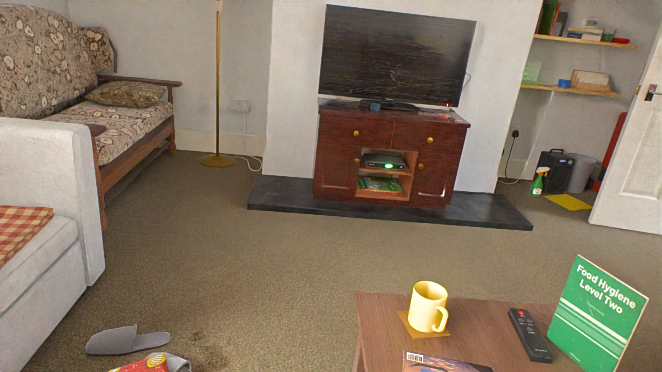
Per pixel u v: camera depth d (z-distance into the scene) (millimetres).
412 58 2659
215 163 3201
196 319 1677
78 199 1558
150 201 2562
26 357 1327
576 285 1011
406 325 1076
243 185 2927
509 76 2854
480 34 2744
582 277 995
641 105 2614
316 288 1943
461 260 2309
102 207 2149
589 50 3301
